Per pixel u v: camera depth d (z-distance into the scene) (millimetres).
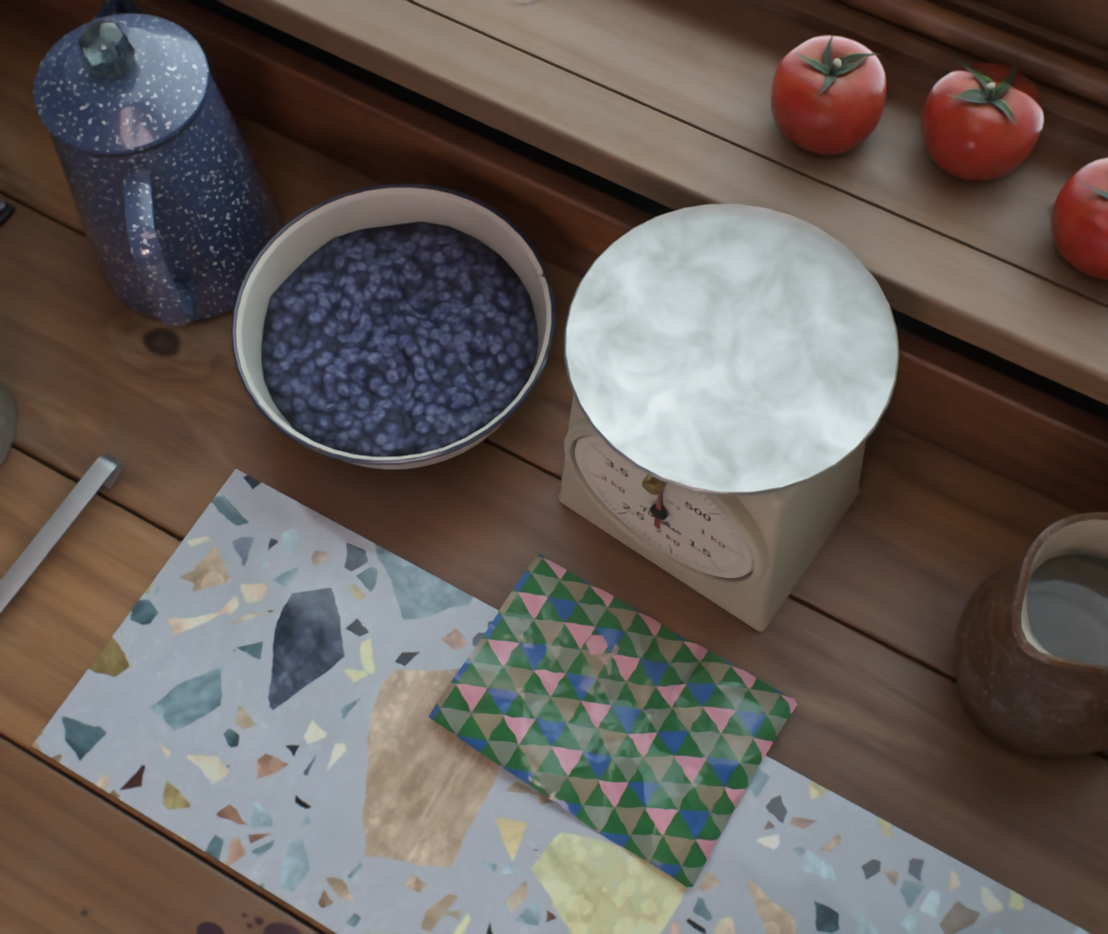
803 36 934
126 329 1075
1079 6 896
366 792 923
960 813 909
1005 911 882
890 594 972
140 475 1024
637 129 905
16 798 928
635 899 890
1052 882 890
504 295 1018
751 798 915
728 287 843
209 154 966
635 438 802
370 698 949
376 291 1021
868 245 864
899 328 956
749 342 827
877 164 890
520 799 918
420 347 996
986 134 840
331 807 919
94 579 991
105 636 974
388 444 971
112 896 901
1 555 1001
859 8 934
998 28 929
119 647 968
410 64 933
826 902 887
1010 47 903
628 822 904
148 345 1069
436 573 986
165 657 964
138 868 908
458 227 1042
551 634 945
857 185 883
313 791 924
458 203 1026
